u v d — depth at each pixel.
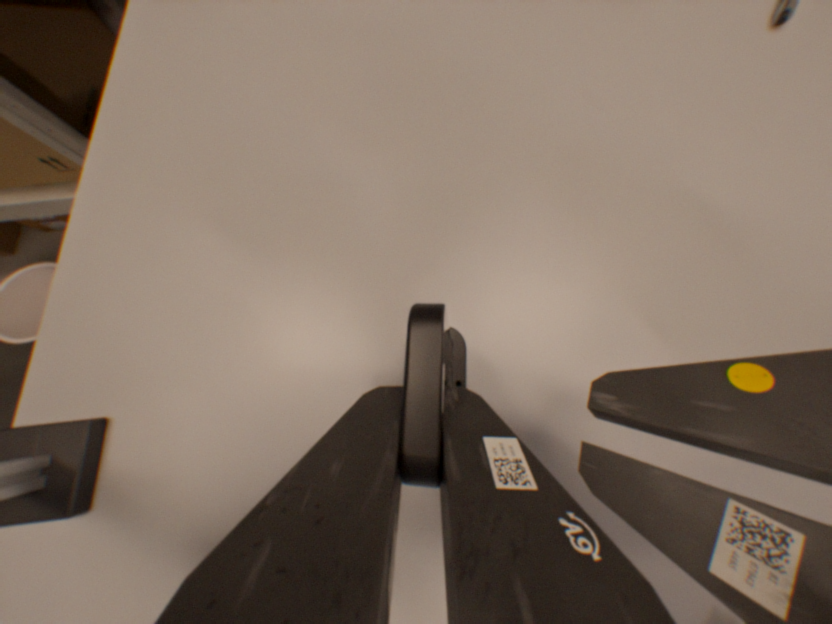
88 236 0.226
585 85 0.275
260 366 0.199
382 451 0.070
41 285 0.936
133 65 0.278
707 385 0.080
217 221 0.231
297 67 0.279
